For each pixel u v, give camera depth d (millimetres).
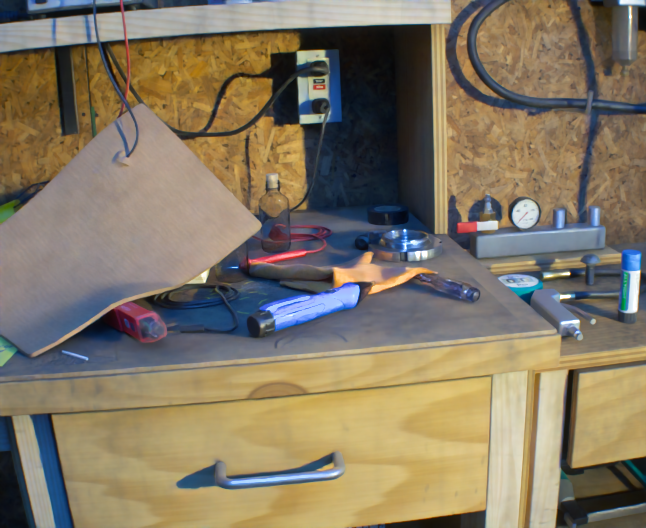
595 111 1303
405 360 702
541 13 1245
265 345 715
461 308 786
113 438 703
